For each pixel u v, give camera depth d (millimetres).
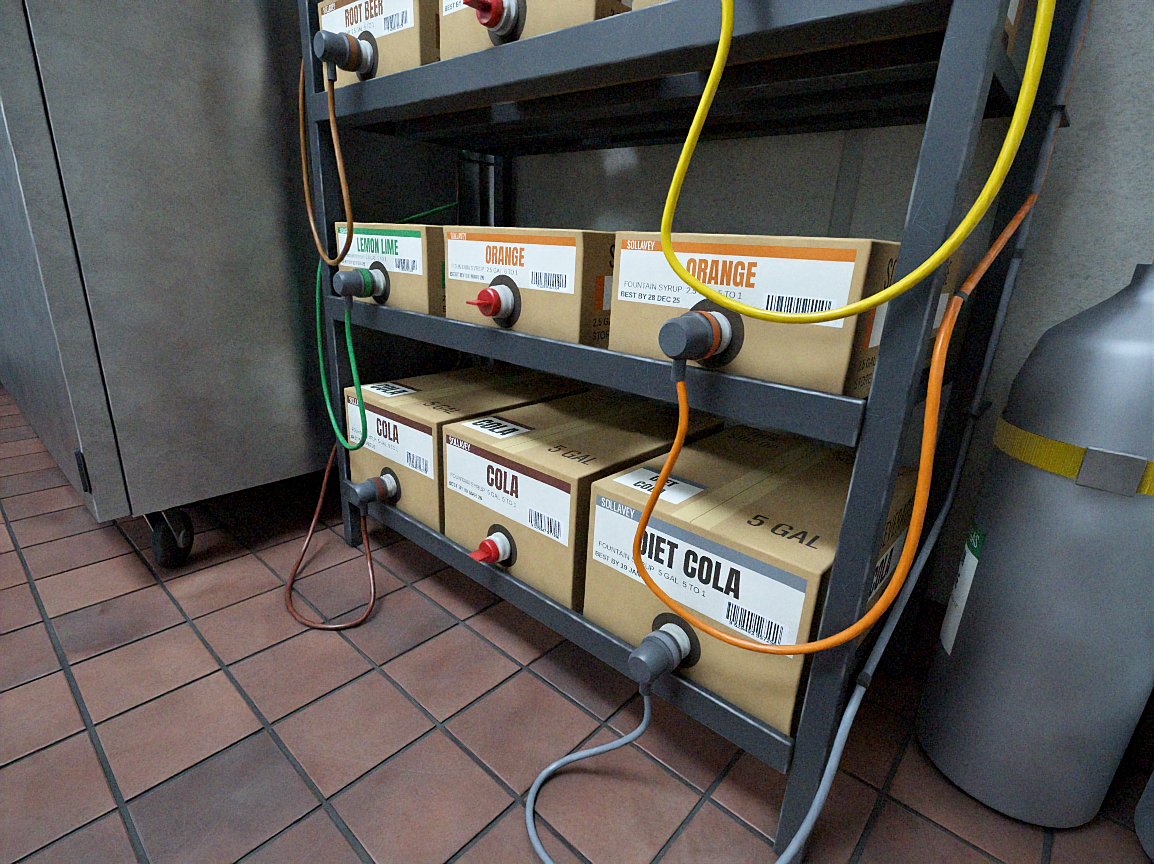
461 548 926
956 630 716
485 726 787
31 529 1223
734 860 630
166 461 999
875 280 488
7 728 747
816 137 877
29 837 618
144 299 922
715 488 725
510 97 721
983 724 684
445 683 859
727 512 660
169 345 962
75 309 865
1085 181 692
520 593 839
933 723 752
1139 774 763
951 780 727
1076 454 573
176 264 942
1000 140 736
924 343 452
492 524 877
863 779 737
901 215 824
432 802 678
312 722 779
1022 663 641
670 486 724
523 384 1197
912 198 430
